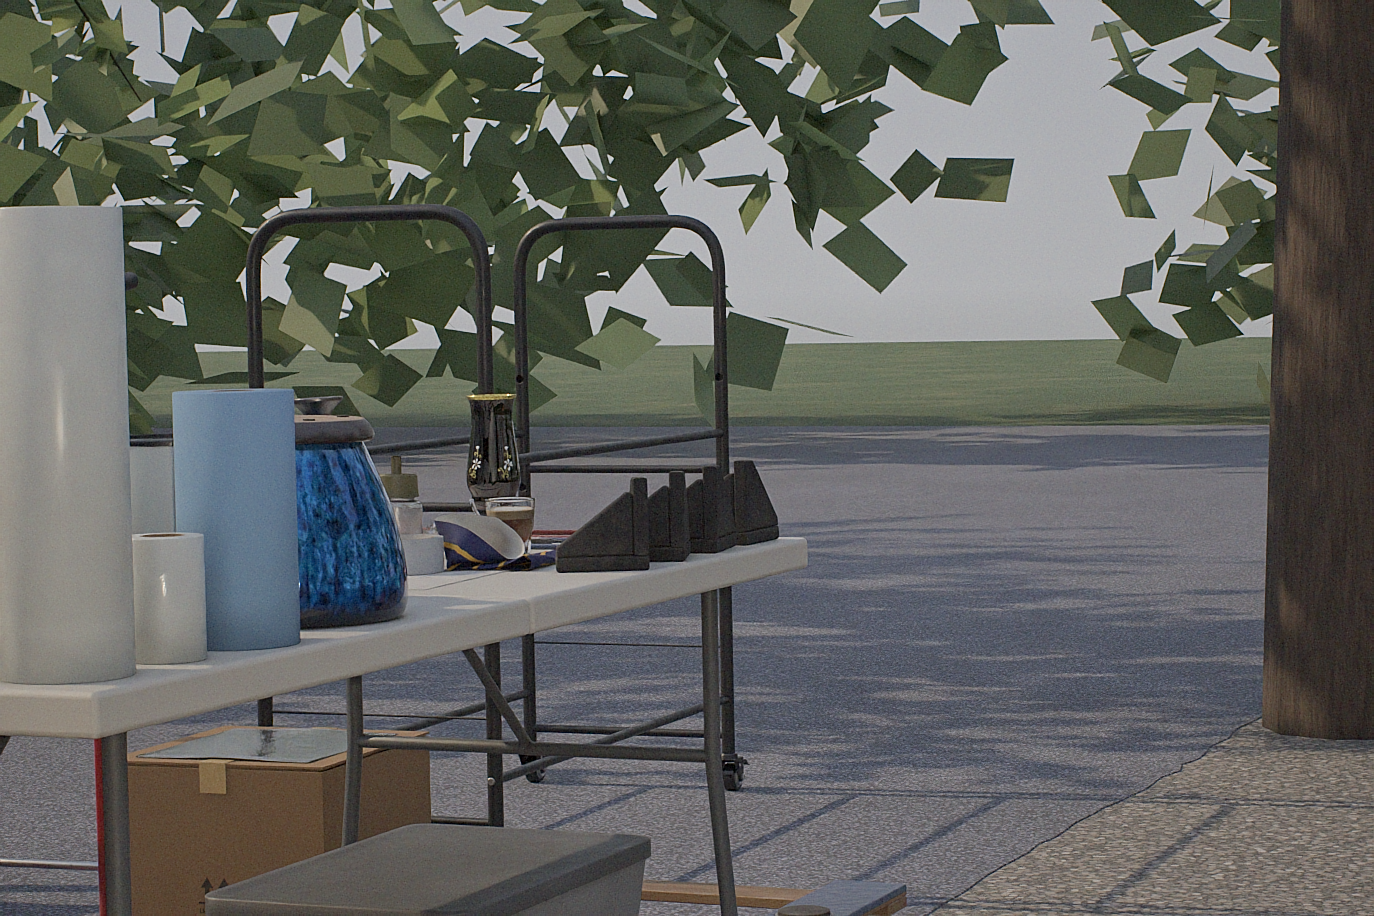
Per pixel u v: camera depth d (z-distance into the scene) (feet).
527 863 14.125
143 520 12.016
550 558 13.568
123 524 9.827
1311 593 24.717
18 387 9.674
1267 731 25.138
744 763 22.726
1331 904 18.131
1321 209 24.660
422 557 13.232
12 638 9.748
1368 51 24.550
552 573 13.221
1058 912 18.050
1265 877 18.988
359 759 15.323
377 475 11.501
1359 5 24.555
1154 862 19.549
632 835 14.759
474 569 13.387
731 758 22.513
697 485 14.048
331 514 11.213
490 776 18.896
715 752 14.535
